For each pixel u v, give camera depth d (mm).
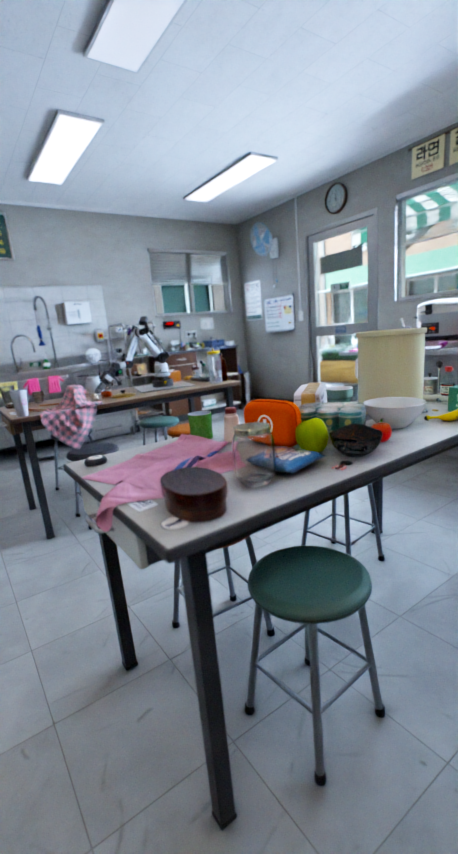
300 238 5303
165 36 2319
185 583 815
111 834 969
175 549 711
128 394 2778
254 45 2454
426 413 1532
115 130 3272
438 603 1645
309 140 3745
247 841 931
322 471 1019
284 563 1162
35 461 2407
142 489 992
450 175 3710
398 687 1285
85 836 970
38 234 4783
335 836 926
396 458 1066
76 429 2446
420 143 3857
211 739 891
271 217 5642
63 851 945
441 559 1942
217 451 1245
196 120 3229
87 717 1278
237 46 2449
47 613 1805
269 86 2871
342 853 896
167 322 5836
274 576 1104
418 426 1359
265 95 2974
